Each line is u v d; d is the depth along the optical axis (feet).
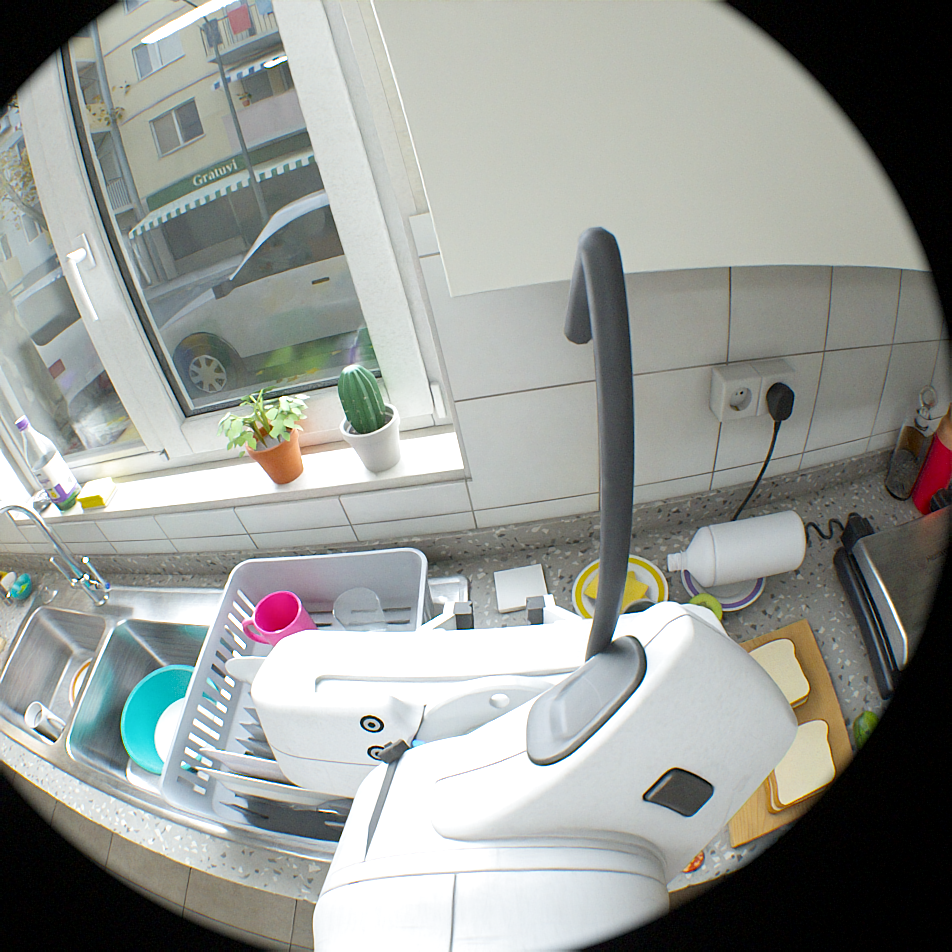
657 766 0.231
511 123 0.594
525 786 0.240
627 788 0.229
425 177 0.657
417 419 2.699
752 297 1.683
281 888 1.241
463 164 0.641
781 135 0.510
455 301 1.854
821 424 2.007
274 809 1.589
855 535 1.604
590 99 0.553
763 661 1.512
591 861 0.197
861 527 1.602
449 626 0.775
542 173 0.638
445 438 2.611
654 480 2.308
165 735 2.456
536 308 1.843
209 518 2.697
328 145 1.799
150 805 1.581
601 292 0.179
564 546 2.561
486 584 2.487
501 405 2.118
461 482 2.394
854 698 1.204
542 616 0.770
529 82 0.549
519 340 1.931
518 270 0.737
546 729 0.278
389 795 0.303
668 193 0.626
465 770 0.287
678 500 2.339
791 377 1.732
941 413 1.799
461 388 2.083
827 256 0.621
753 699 0.239
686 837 0.227
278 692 0.505
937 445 1.519
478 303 1.852
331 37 1.485
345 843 0.276
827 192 0.545
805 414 1.985
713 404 1.961
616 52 0.494
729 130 0.534
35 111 1.537
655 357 1.914
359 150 1.812
